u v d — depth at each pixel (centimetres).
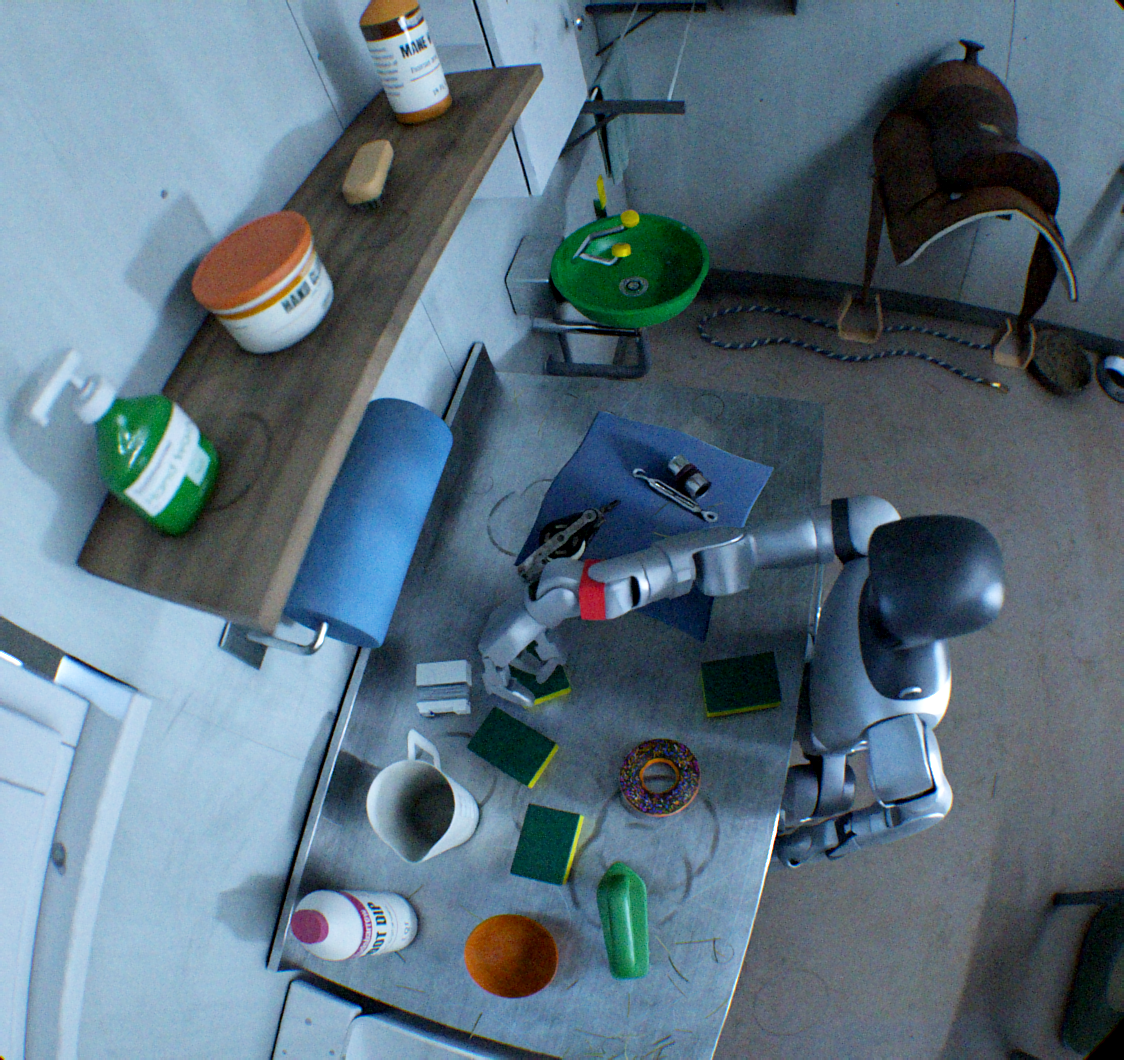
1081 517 173.6
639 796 82.5
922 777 59.5
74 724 50.1
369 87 75.7
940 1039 112.9
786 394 218.4
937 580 50.0
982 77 120.9
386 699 99.1
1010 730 151.3
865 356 217.8
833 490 198.5
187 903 60.9
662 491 105.8
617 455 111.6
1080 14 96.2
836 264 218.6
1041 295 150.6
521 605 78.7
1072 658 154.7
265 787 76.2
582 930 77.8
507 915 75.8
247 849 72.4
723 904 76.0
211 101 51.8
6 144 32.3
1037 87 125.9
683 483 103.6
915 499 191.1
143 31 40.5
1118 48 97.4
